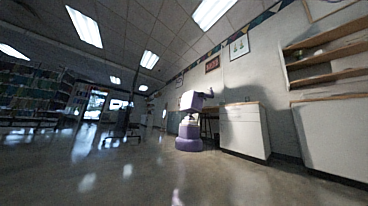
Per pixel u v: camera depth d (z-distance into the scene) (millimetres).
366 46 914
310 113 969
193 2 1806
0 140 1367
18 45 3043
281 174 910
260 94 1652
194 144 1450
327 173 865
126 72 4365
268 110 1520
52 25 2470
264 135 1201
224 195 593
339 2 1160
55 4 1989
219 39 2555
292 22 1493
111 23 2315
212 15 2006
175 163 996
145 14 2067
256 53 1839
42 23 2431
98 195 531
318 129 913
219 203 531
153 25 2297
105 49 3226
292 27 1481
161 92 6021
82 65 4003
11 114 2102
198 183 693
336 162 809
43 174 679
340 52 1002
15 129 2238
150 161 1005
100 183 626
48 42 2866
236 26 2192
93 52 3420
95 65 3934
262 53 1753
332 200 611
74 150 1172
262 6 1797
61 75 2442
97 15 2149
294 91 1329
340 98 846
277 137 1377
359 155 741
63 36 2797
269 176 858
